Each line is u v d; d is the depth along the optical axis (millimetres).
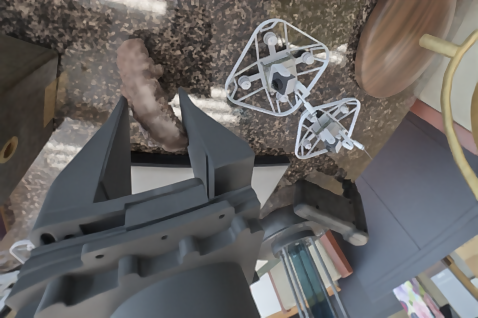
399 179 1258
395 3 168
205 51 156
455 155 129
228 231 67
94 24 126
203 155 89
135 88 119
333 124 213
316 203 241
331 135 203
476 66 303
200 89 169
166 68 153
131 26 133
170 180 185
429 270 938
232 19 151
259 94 188
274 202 290
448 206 937
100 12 124
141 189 181
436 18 184
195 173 116
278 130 218
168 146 117
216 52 159
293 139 232
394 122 290
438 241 920
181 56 152
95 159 75
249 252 72
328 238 545
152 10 133
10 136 89
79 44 128
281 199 291
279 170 227
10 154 91
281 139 226
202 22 146
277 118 209
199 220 59
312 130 222
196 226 59
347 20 180
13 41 107
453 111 328
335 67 201
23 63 97
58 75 132
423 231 1007
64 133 151
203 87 169
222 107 183
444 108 149
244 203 71
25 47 108
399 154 1312
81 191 61
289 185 278
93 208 56
